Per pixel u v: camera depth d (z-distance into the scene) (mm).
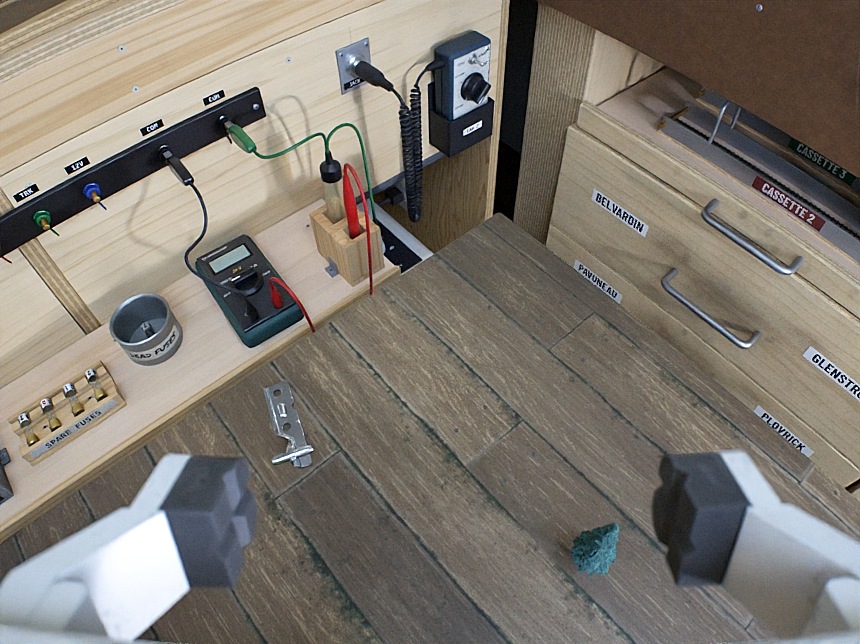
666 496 104
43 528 408
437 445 445
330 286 641
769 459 429
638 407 459
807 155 728
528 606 376
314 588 385
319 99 625
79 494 424
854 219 658
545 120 868
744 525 87
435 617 373
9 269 504
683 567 92
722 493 90
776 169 713
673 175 717
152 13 451
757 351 752
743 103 566
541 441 445
